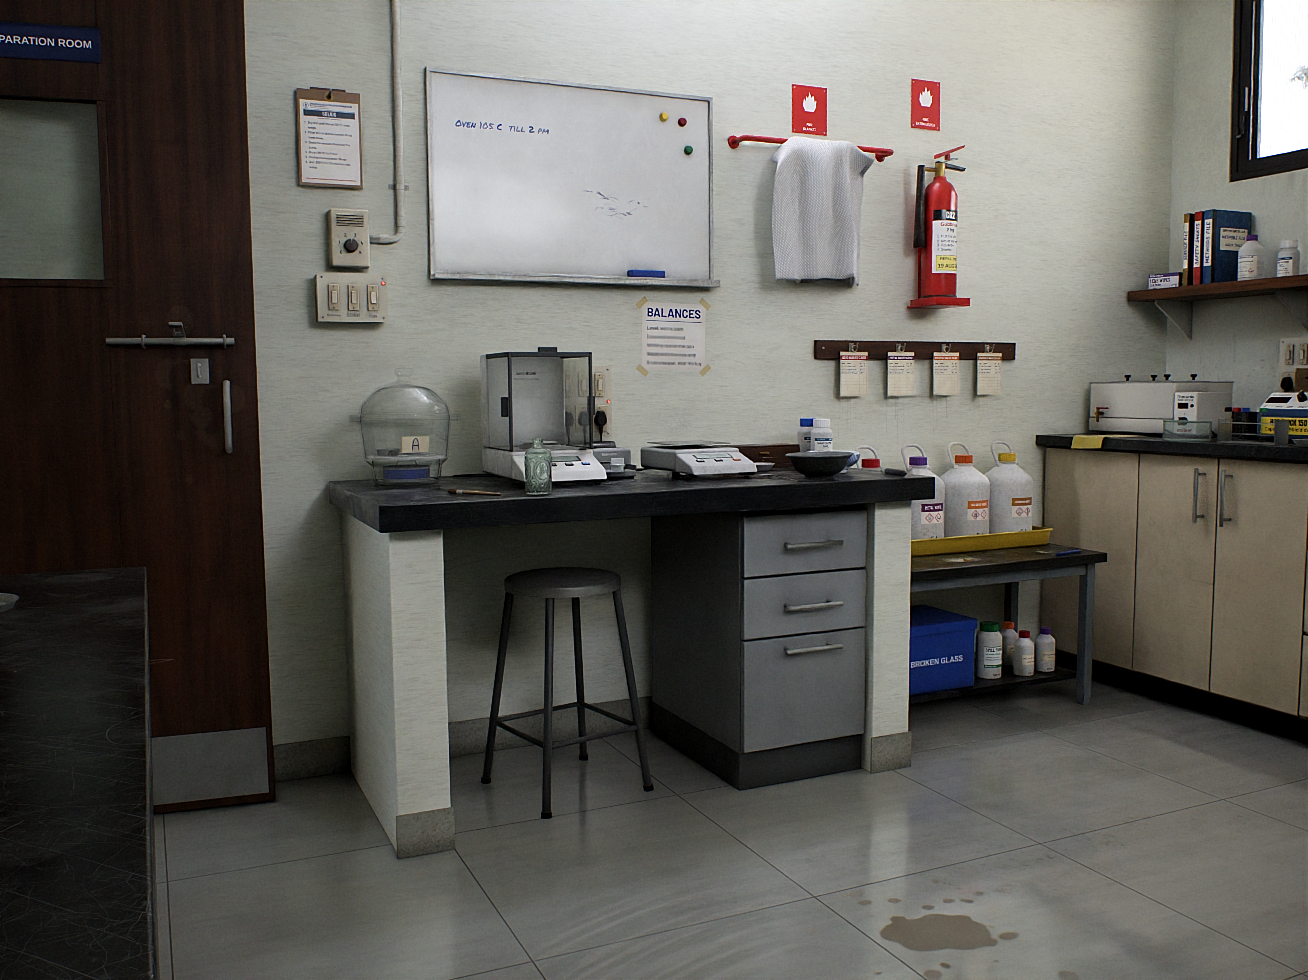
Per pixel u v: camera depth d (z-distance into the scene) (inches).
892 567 117.36
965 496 142.67
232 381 106.56
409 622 96.59
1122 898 88.61
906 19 142.31
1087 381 160.05
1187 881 91.41
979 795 111.62
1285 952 79.52
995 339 152.46
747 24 133.06
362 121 115.69
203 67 103.30
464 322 121.92
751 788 114.28
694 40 130.39
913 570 128.81
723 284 134.58
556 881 93.11
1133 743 127.03
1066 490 153.46
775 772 115.31
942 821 105.07
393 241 117.27
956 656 136.12
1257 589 127.23
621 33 126.61
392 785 99.20
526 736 110.25
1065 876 92.82
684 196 131.00
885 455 146.44
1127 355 162.90
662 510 103.11
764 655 112.75
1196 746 125.60
